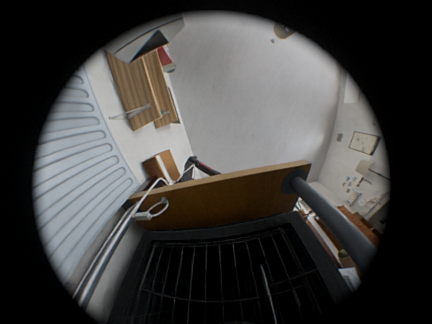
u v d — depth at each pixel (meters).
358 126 0.806
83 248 0.110
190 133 1.772
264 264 0.576
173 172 0.688
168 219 0.381
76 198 0.124
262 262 0.644
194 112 1.532
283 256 0.345
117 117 0.357
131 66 0.255
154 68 0.439
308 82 0.966
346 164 1.327
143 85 0.336
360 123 0.744
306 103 1.235
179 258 0.493
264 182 0.273
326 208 0.143
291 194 0.305
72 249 0.089
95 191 0.177
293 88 1.113
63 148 0.096
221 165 2.205
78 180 0.134
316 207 0.167
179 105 1.436
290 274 0.281
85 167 0.150
